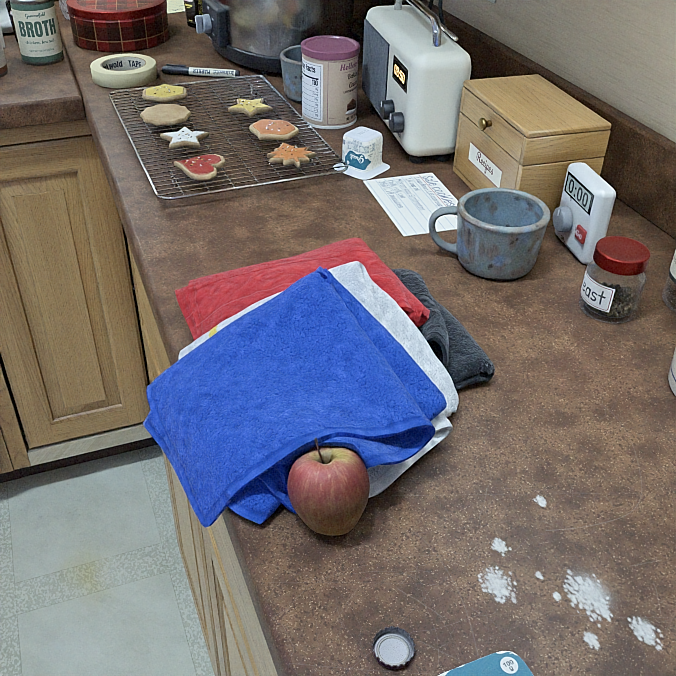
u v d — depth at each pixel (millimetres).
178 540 1483
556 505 615
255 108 1190
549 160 913
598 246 790
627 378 741
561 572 565
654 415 700
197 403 636
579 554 578
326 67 1141
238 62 1395
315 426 587
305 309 651
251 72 1393
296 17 1306
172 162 1051
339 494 551
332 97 1168
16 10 1346
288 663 505
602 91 1049
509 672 447
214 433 613
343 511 555
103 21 1431
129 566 1645
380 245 925
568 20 1084
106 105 1254
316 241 929
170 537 1707
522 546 582
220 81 1353
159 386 675
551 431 681
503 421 690
